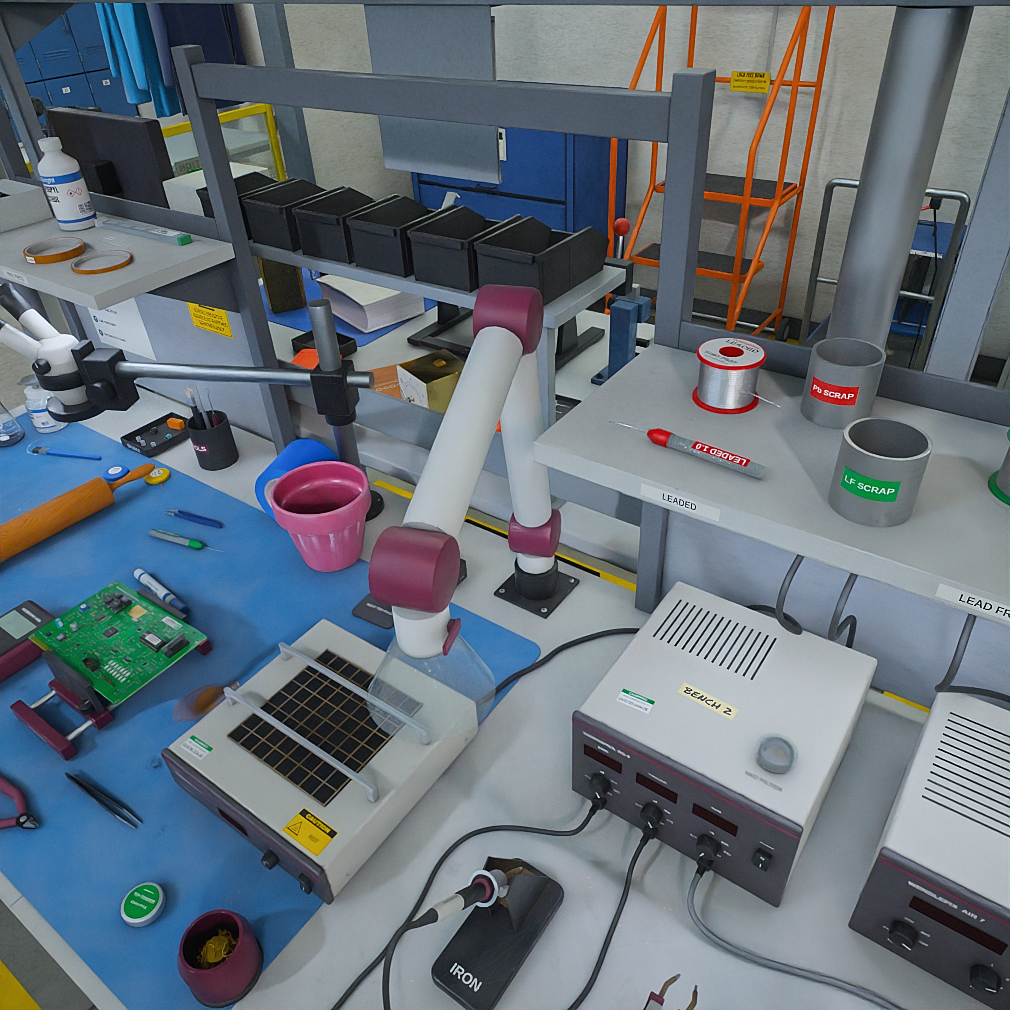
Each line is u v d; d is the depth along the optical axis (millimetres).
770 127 3335
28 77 5134
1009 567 552
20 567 1247
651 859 813
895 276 829
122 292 1100
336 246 1280
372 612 1117
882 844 696
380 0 989
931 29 696
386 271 1244
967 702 784
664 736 771
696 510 645
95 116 1534
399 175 4366
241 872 824
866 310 850
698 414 738
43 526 1274
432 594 640
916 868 654
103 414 1637
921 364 2714
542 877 757
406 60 1016
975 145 2953
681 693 811
